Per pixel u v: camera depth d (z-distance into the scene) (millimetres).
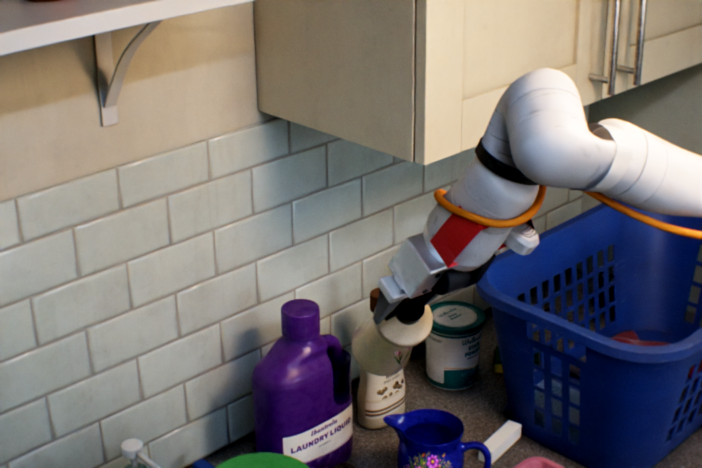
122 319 1476
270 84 1510
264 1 1466
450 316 1839
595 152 899
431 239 1031
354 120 1400
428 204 1883
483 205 972
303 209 1666
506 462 1656
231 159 1533
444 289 1054
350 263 1781
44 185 1336
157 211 1466
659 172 949
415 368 1922
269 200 1609
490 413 1784
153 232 1471
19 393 1387
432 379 1861
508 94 936
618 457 1592
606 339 1476
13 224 1310
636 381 1495
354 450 1694
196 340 1587
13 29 989
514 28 1392
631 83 1630
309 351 1539
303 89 1459
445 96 1319
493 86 1396
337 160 1687
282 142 1595
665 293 2000
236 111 1525
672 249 1978
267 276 1653
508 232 1013
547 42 1453
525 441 1707
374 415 1730
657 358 1443
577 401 1787
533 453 1676
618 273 1973
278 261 1660
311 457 1591
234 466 1334
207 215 1532
